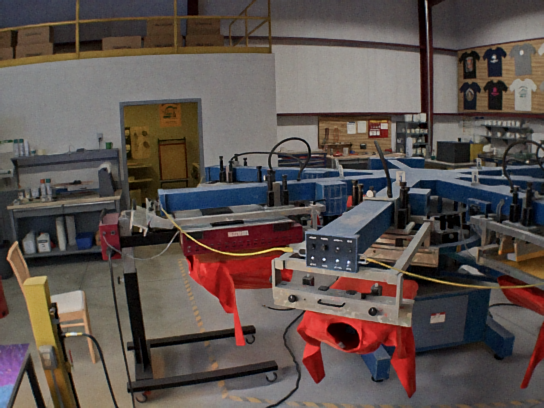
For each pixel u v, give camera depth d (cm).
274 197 291.3
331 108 1014.8
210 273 272.3
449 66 1093.1
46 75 538.8
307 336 208.6
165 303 430.6
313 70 984.7
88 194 560.7
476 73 1009.8
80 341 347.5
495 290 426.3
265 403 269.0
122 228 270.1
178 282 488.3
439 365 300.2
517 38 881.9
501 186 265.6
